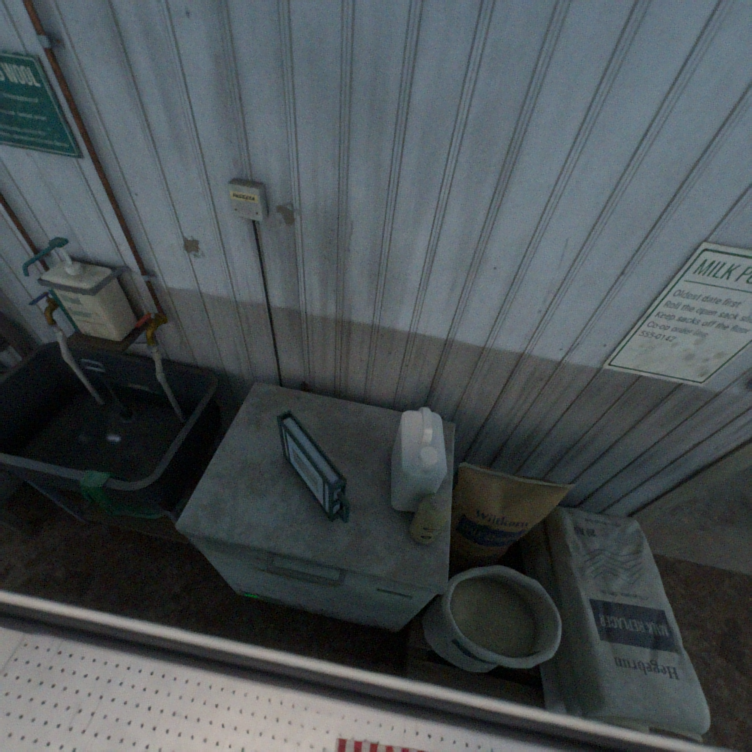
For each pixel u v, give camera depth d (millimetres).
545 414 1318
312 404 1309
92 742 679
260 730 710
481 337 1119
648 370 1082
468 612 1275
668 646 1216
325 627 1592
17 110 875
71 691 722
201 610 1591
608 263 886
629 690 1129
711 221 782
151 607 1581
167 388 1375
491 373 1221
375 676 342
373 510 1072
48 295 1347
